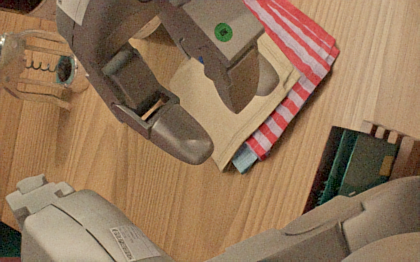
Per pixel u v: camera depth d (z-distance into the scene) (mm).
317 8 557
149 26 608
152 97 413
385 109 512
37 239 250
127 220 249
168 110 405
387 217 254
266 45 576
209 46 347
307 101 556
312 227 246
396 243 175
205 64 363
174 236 649
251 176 593
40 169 795
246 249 249
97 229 243
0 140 816
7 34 680
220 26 343
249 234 591
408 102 500
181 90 638
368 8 525
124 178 698
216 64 355
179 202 647
